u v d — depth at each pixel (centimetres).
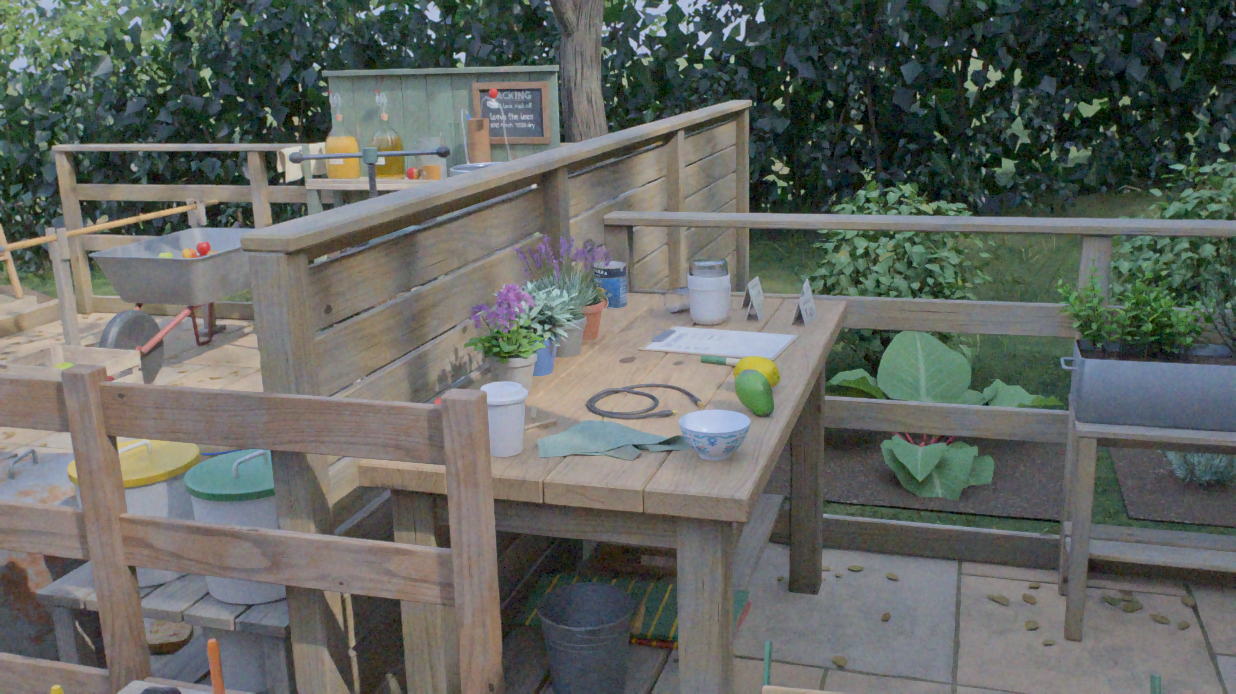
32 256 846.6
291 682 221.1
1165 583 316.1
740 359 246.8
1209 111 763.6
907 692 267.2
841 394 453.6
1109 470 413.8
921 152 783.5
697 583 188.3
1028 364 548.4
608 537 193.3
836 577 325.4
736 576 270.8
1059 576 311.1
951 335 484.3
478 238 268.3
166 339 621.6
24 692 216.3
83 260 682.2
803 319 279.2
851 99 737.0
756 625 299.9
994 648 285.5
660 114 797.5
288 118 889.4
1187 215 462.8
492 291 277.7
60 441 460.7
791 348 260.2
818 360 251.9
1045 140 693.6
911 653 284.2
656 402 221.7
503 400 192.7
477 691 182.8
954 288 494.6
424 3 730.6
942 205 495.4
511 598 298.1
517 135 570.8
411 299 237.6
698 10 761.8
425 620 206.3
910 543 335.4
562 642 215.0
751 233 800.2
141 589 232.0
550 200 306.4
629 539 192.2
